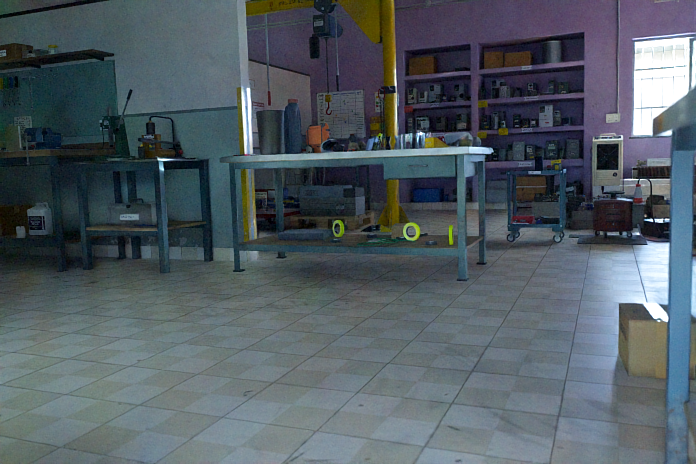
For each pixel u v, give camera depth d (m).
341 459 1.556
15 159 4.722
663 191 7.394
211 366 2.319
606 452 1.546
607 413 1.778
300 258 4.918
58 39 5.333
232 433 1.729
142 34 4.999
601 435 1.640
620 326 2.242
